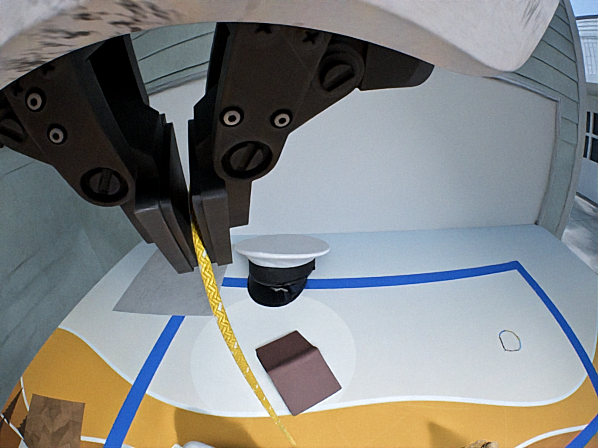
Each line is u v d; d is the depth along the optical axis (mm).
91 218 984
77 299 922
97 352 343
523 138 541
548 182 580
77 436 140
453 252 612
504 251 565
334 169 695
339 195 732
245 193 56
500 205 673
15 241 524
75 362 297
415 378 302
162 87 585
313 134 652
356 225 775
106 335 395
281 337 410
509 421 157
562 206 677
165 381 318
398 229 766
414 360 336
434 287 498
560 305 303
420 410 246
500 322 348
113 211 943
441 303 447
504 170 611
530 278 427
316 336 422
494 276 480
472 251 600
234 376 344
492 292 433
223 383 329
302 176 715
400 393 284
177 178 54
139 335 414
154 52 593
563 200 655
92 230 1030
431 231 740
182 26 554
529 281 419
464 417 206
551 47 349
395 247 679
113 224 987
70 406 192
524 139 541
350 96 588
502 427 155
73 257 940
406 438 209
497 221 704
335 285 556
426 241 688
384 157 660
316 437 237
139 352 370
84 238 1047
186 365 358
